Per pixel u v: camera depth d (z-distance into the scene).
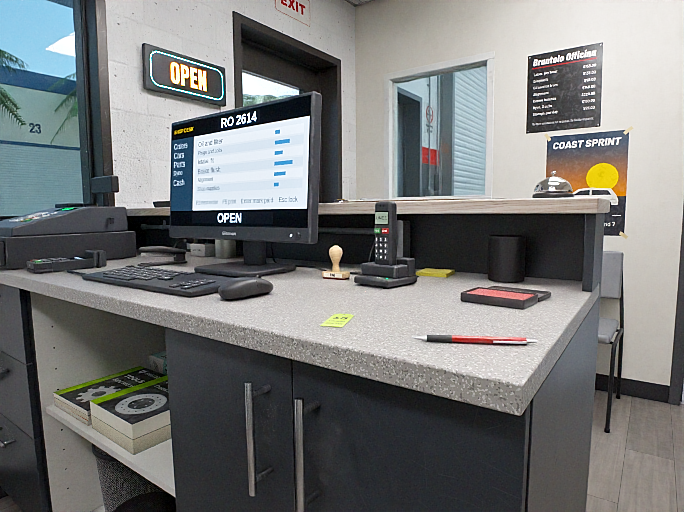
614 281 2.327
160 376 1.388
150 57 1.953
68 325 1.304
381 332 0.573
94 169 1.896
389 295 0.823
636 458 1.828
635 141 2.332
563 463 0.651
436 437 0.486
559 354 0.555
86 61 1.849
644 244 2.351
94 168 1.895
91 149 1.890
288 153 1.000
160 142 2.064
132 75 1.933
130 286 0.932
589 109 2.444
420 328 0.590
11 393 1.339
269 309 0.715
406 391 0.503
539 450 0.484
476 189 5.431
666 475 1.701
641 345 2.400
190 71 2.124
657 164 2.283
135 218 1.935
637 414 2.227
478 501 0.463
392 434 0.520
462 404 0.464
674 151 2.235
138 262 1.422
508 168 2.737
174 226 1.267
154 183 2.051
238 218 1.103
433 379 0.448
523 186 2.694
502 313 0.669
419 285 0.930
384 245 0.922
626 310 2.428
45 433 1.264
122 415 1.043
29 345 1.239
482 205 0.919
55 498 1.293
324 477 0.591
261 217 1.055
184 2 2.119
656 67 2.244
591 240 0.823
